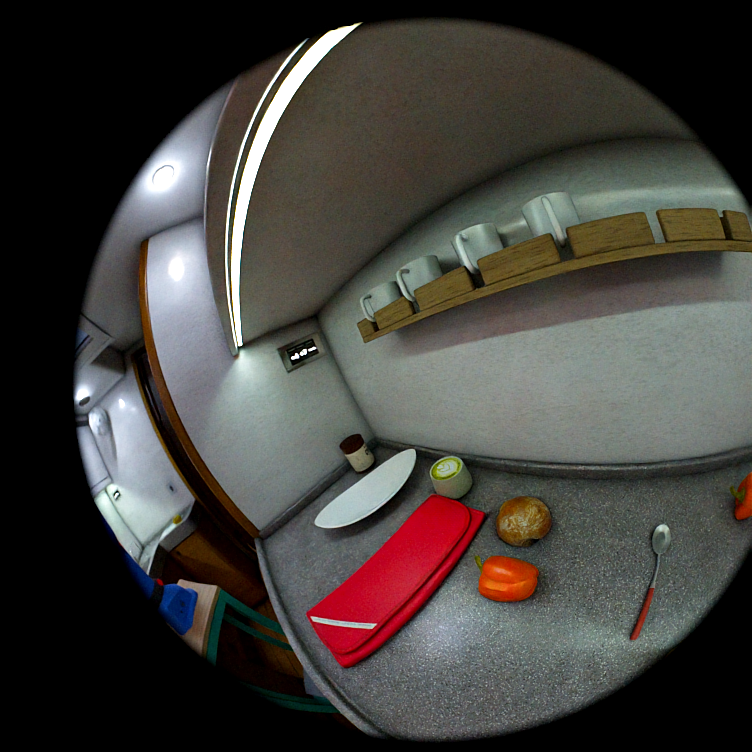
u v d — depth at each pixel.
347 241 0.290
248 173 0.065
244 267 0.188
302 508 0.556
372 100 0.056
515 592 0.170
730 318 0.080
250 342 0.508
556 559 0.225
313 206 0.163
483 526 0.350
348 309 0.557
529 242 0.179
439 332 0.416
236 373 0.470
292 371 0.617
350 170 0.133
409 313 0.319
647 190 0.101
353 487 0.548
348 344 0.636
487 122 0.100
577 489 0.327
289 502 0.539
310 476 0.617
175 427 0.289
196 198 0.203
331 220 0.209
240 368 0.481
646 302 0.181
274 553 0.372
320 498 0.596
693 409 0.168
